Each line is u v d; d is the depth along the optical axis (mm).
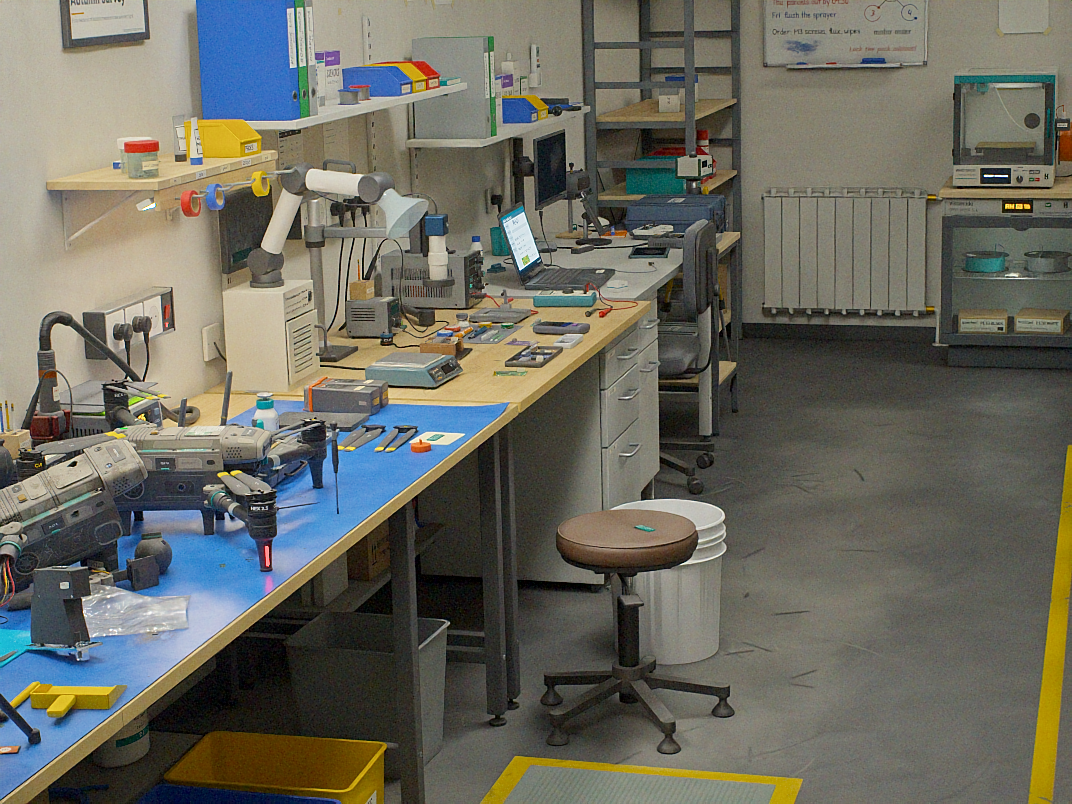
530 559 5803
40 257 4158
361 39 5880
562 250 7070
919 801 4314
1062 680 4993
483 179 7058
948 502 6609
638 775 4488
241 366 4900
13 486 3340
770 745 4643
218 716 4918
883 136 9127
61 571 3015
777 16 9128
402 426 4432
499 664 4769
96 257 4388
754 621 5501
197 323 4885
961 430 7575
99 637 3136
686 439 7559
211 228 4944
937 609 5554
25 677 2968
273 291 4852
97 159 4378
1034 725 4712
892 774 4459
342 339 5540
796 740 4668
